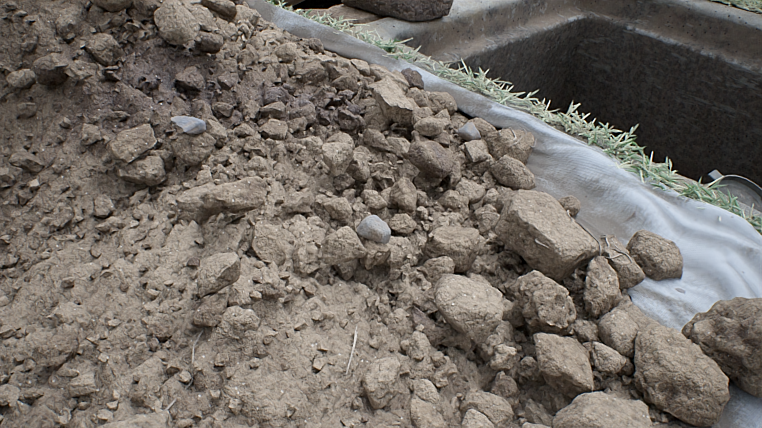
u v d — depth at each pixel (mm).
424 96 607
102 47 421
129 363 278
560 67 1083
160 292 314
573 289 436
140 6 448
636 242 461
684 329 399
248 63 493
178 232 342
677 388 349
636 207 504
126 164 379
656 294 438
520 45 960
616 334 376
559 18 1013
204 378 271
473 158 522
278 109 444
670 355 353
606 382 375
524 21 983
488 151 580
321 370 289
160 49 446
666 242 454
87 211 383
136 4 447
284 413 270
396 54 729
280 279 328
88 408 260
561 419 306
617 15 1025
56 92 417
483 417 304
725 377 350
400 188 422
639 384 362
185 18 446
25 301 326
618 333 377
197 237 337
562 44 1043
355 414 288
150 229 355
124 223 365
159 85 439
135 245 347
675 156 1025
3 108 423
